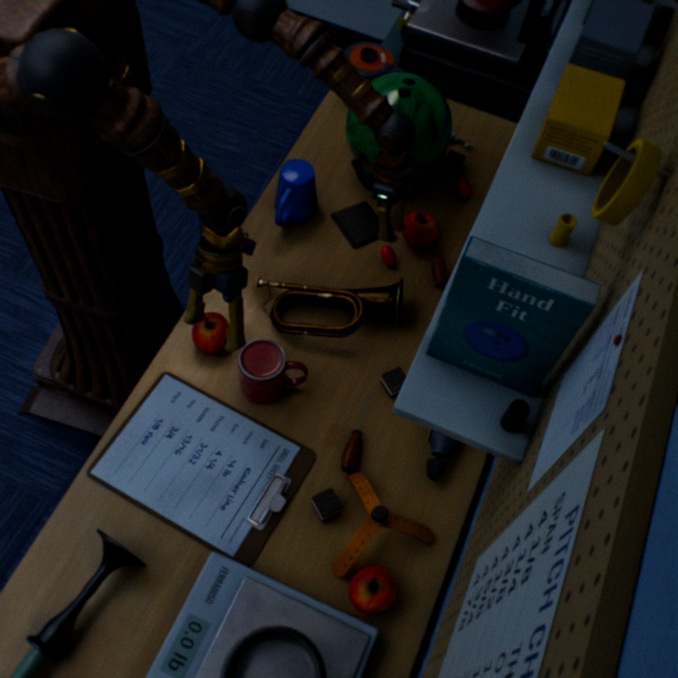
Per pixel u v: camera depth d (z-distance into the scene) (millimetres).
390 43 2286
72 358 1978
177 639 1095
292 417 1334
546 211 1078
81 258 1522
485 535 931
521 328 821
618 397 564
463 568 1002
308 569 1202
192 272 1097
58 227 1446
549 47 2064
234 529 1224
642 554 438
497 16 2055
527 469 828
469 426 899
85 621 1143
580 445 623
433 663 918
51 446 2219
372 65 1630
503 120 1748
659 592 392
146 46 3124
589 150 1078
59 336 2180
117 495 1244
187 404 1331
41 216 1439
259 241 1527
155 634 1139
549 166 1123
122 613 1152
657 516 440
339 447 1311
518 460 883
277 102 3003
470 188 1603
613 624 414
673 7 833
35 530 2092
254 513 1238
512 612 612
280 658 1085
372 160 1489
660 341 515
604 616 416
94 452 1280
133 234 1613
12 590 1159
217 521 1228
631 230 804
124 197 1511
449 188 1631
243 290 1465
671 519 417
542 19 2215
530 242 1047
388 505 1263
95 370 1964
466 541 1239
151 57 3092
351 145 1514
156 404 1327
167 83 3021
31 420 2256
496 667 589
